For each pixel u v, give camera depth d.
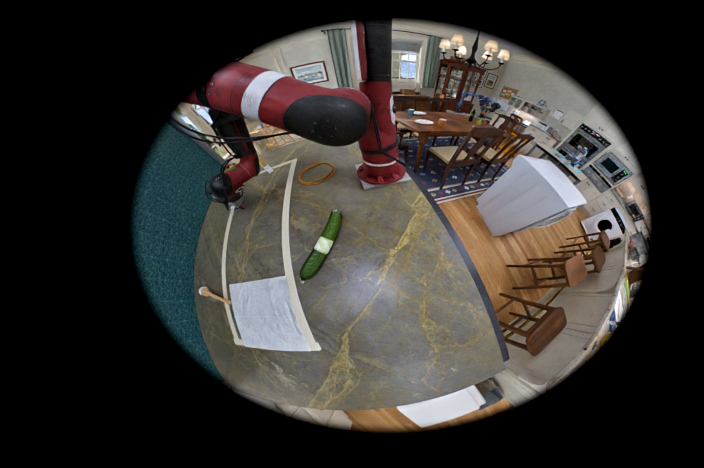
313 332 0.275
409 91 1.866
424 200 0.490
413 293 0.342
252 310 0.283
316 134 0.165
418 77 1.622
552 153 1.280
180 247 0.271
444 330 0.285
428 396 0.150
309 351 0.239
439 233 0.428
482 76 1.462
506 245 1.258
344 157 0.626
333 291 0.341
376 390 0.172
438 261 0.386
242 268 0.353
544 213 0.684
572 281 0.469
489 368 0.191
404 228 0.436
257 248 0.394
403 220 0.450
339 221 0.416
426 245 0.410
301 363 0.210
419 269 0.375
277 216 0.459
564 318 0.355
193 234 0.366
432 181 1.667
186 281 0.244
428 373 0.209
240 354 0.173
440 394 0.151
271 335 0.248
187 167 0.307
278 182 0.554
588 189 1.227
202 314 0.217
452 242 0.414
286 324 0.277
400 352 0.254
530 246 1.241
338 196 0.499
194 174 0.369
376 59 0.109
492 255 1.211
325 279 0.357
